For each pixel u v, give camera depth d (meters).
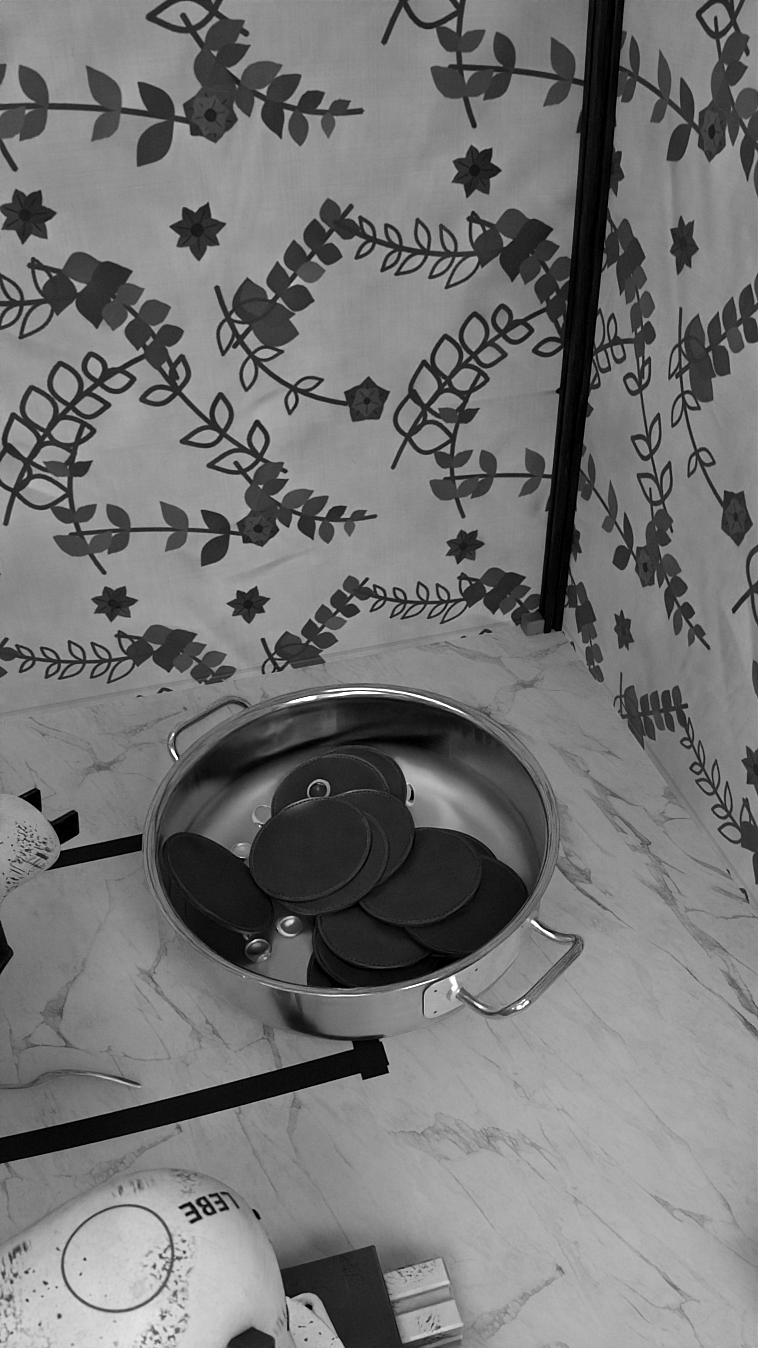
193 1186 0.294
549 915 0.761
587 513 0.924
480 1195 0.599
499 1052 0.674
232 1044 0.681
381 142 0.718
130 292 0.736
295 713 0.828
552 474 0.938
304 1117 0.640
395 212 0.753
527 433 0.905
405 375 0.838
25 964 0.732
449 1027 0.689
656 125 0.679
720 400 0.677
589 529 0.927
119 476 0.823
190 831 0.791
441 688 0.972
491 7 0.677
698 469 0.722
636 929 0.750
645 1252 0.569
